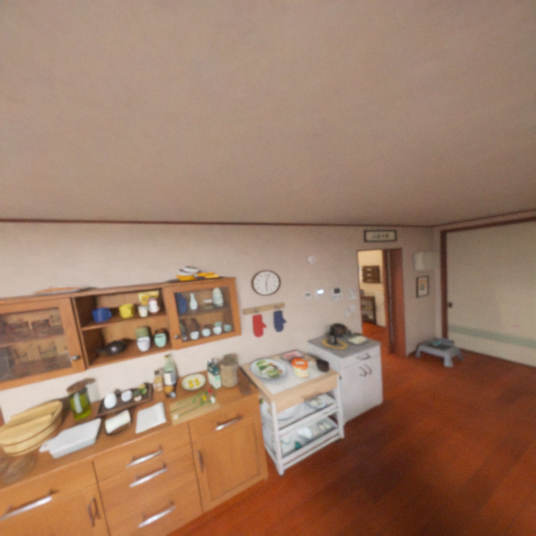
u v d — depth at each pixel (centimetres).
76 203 81.2
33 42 25.5
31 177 58.3
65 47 26.3
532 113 47.2
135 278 116.9
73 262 104.8
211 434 96.8
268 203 101.7
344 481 110.2
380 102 40.1
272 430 115.0
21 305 75.7
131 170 58.8
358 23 26.2
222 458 100.5
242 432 104.5
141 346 98.5
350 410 146.5
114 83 31.7
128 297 114.9
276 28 26.0
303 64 31.1
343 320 190.1
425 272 245.4
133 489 83.6
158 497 87.9
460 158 67.9
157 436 86.5
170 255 124.1
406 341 235.5
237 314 112.5
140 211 98.2
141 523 82.2
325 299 179.3
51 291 88.1
